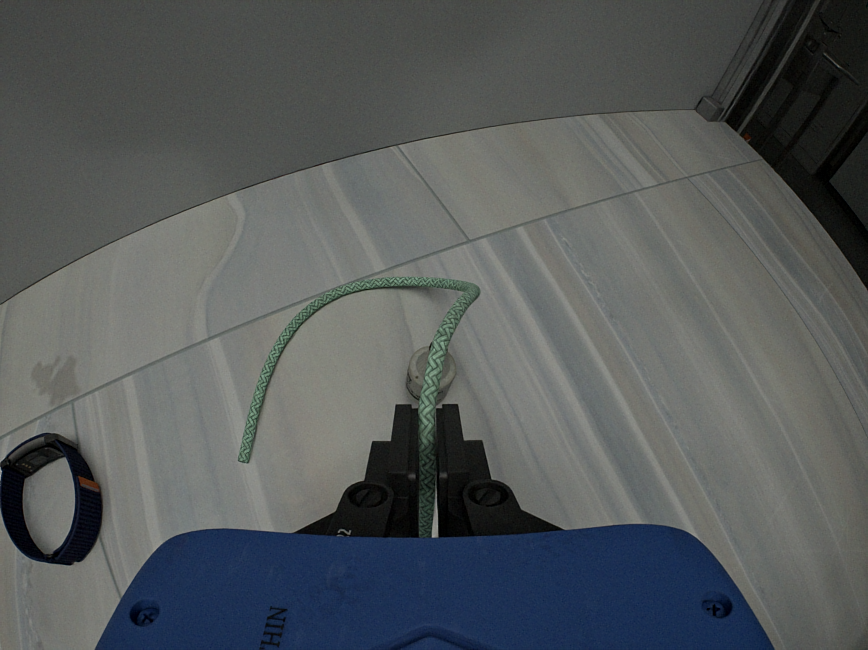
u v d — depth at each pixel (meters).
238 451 0.188
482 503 0.093
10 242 0.171
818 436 0.242
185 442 0.185
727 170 0.403
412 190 0.291
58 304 0.205
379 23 0.215
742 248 0.331
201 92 0.194
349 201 0.278
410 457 0.107
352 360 0.222
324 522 0.090
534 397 0.227
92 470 0.165
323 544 0.059
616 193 0.329
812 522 0.205
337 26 0.204
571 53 0.306
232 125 0.225
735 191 0.382
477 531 0.082
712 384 0.249
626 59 0.338
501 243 0.278
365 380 0.218
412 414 0.130
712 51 0.373
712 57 0.384
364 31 0.216
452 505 0.098
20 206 0.161
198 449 0.185
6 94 0.107
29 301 0.201
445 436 0.115
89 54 0.129
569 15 0.267
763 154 2.097
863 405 0.268
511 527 0.083
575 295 0.266
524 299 0.258
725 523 0.202
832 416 0.254
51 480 0.155
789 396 0.256
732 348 0.268
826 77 0.835
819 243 0.382
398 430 0.118
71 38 0.114
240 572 0.051
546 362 0.239
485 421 0.216
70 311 0.205
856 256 1.814
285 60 0.207
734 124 0.908
